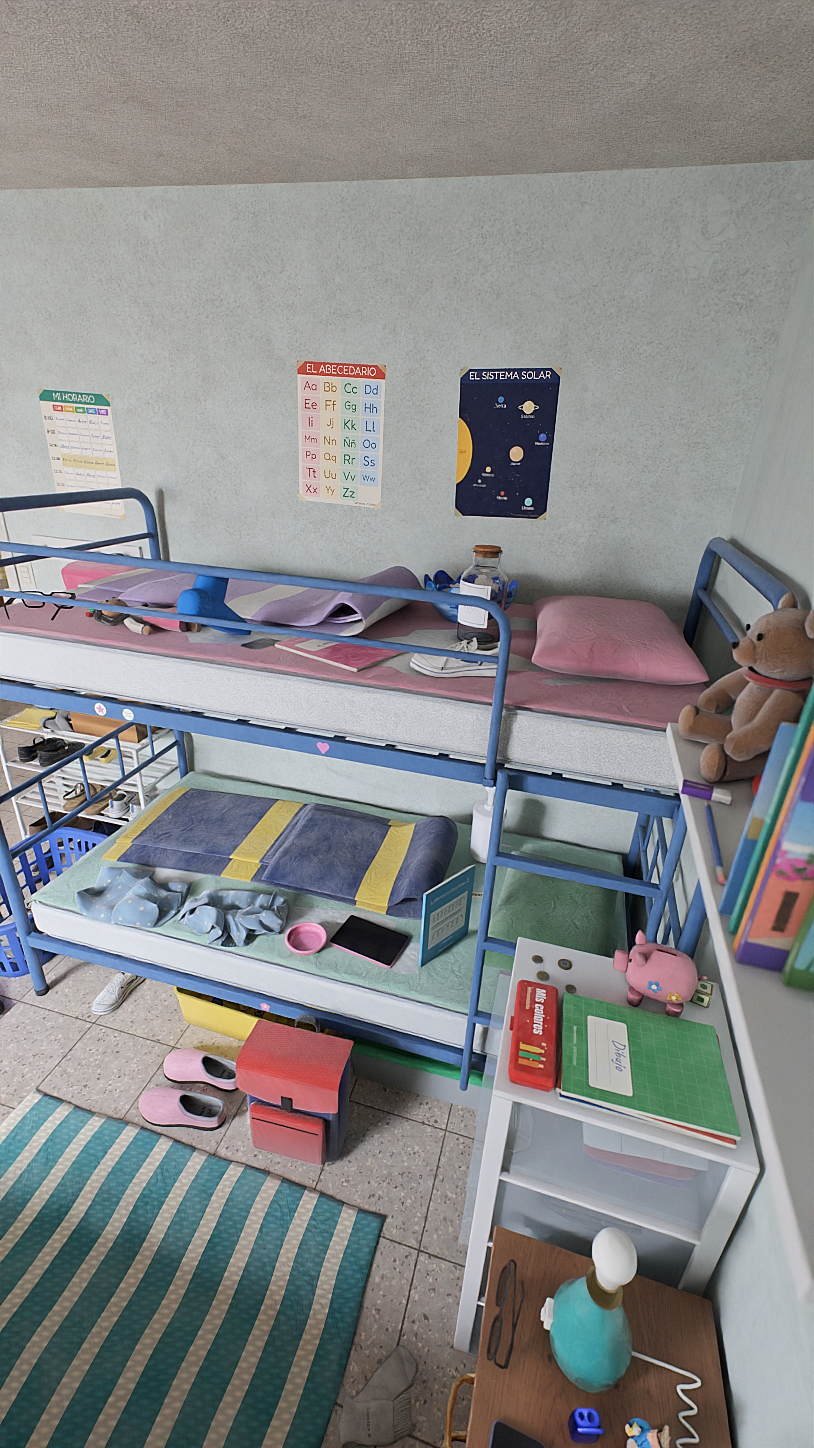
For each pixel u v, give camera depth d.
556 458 1.913
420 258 1.799
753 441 1.745
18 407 2.324
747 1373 0.902
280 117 1.438
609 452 1.869
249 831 2.334
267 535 2.267
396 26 1.100
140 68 1.281
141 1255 1.499
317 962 1.801
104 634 1.550
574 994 1.194
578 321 1.759
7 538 2.564
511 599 1.767
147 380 2.154
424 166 1.648
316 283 1.895
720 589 1.837
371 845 2.256
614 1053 1.053
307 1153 1.651
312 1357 1.353
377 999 1.731
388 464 2.052
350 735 1.408
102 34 1.179
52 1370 1.320
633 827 2.353
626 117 1.356
